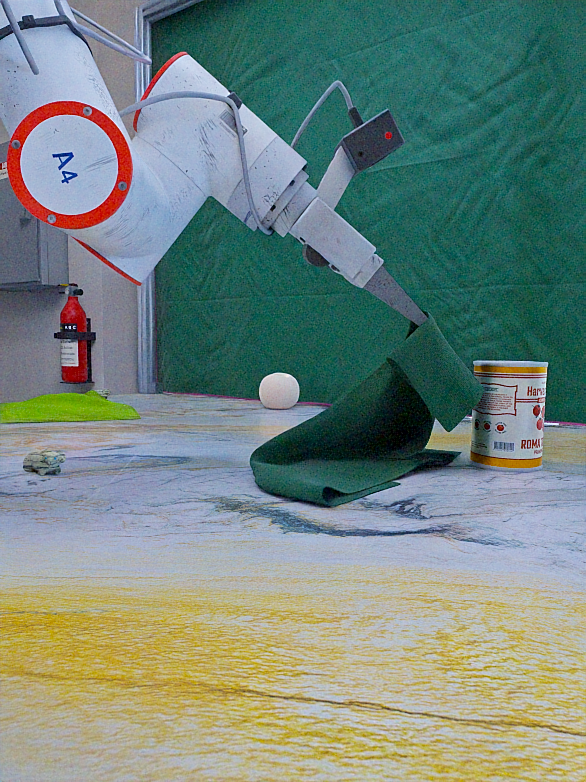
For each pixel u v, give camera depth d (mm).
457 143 945
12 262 1721
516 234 891
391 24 989
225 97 433
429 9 952
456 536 351
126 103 1675
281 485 432
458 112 940
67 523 367
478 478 508
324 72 1076
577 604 259
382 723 176
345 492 437
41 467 497
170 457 585
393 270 1017
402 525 371
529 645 223
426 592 270
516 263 893
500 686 196
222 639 225
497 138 899
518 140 881
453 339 977
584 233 854
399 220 1005
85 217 344
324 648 219
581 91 845
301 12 1090
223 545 330
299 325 1142
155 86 435
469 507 415
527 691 193
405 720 177
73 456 584
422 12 958
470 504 423
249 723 175
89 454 596
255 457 524
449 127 950
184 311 1313
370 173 1035
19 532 348
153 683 195
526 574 293
